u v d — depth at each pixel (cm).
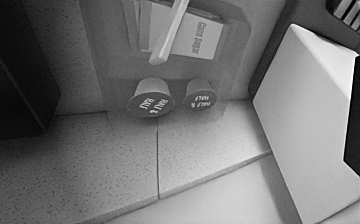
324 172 13.5
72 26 10.1
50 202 9.5
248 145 21.5
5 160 9.3
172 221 14.1
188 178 15.4
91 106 14.1
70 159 11.5
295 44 16.7
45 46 9.8
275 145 18.8
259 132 24.0
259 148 22.1
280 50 18.5
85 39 11.0
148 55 14.3
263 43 21.3
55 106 11.0
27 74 8.4
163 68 15.9
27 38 8.3
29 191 9.2
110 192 11.7
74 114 13.5
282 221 19.2
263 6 17.7
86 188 11.1
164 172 14.6
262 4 17.5
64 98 12.4
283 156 17.7
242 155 20.1
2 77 9.0
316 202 14.1
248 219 17.5
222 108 23.4
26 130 9.6
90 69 12.3
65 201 10.0
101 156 12.8
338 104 12.7
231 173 20.0
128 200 12.0
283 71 18.0
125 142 14.4
